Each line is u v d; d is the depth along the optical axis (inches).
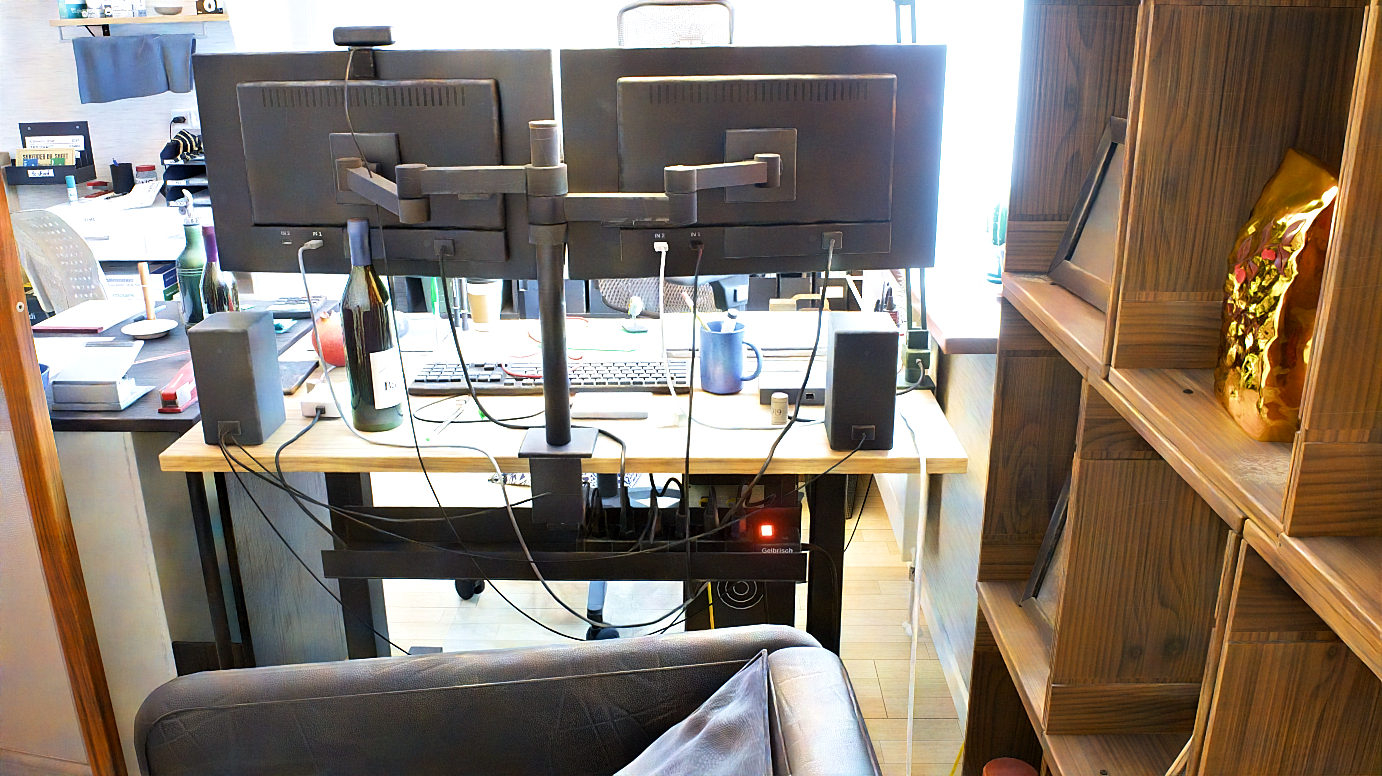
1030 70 39.90
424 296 137.11
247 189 62.94
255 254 63.39
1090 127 40.50
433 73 59.00
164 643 72.33
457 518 58.96
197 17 134.17
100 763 66.45
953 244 79.18
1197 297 30.39
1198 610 35.06
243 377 58.10
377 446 59.38
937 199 62.50
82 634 63.39
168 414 64.36
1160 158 29.08
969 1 73.90
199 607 76.51
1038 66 39.85
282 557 77.47
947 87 72.43
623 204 54.19
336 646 88.51
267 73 60.52
